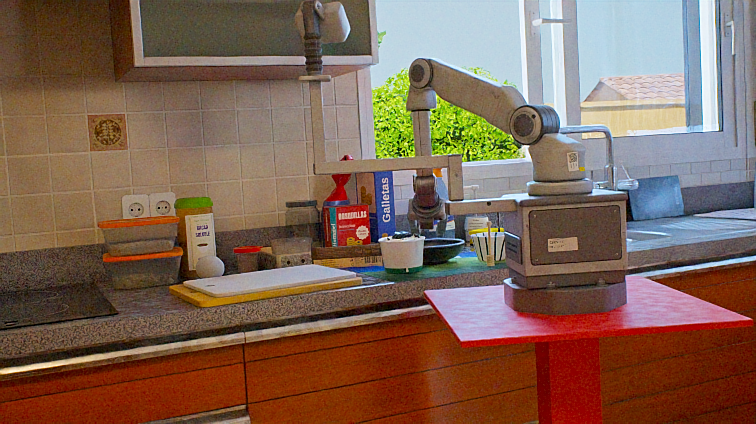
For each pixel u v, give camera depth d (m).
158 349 1.623
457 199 1.523
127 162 2.170
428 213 1.865
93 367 1.591
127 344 1.621
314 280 1.800
